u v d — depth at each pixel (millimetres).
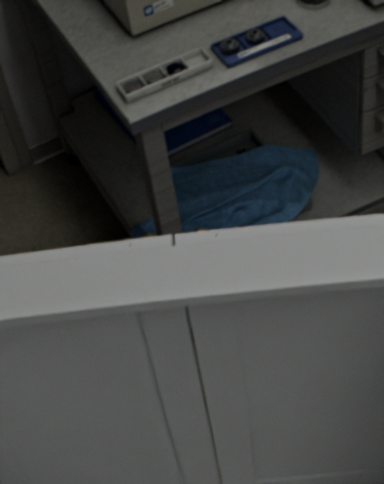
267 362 1383
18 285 1131
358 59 1643
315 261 1100
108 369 1377
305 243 1114
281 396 1468
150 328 1283
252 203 1966
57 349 1325
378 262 1091
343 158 2043
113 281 1118
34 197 2318
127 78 1498
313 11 1560
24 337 1295
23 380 1389
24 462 1612
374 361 1394
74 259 1140
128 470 1658
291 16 1559
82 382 1404
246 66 1507
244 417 1505
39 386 1406
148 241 1143
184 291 1100
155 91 1498
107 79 1528
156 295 1101
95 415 1489
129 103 1493
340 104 1806
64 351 1331
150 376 1400
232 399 1455
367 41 1586
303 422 1542
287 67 1526
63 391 1422
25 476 1657
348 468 1695
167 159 1603
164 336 1301
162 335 1298
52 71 2088
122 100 1499
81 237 2238
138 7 1515
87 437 1548
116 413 1487
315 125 2099
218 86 1492
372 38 1585
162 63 1506
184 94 1490
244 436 1559
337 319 1297
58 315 1111
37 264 1143
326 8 1561
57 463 1621
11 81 2137
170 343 1316
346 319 1298
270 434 1572
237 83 1505
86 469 1646
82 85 2246
